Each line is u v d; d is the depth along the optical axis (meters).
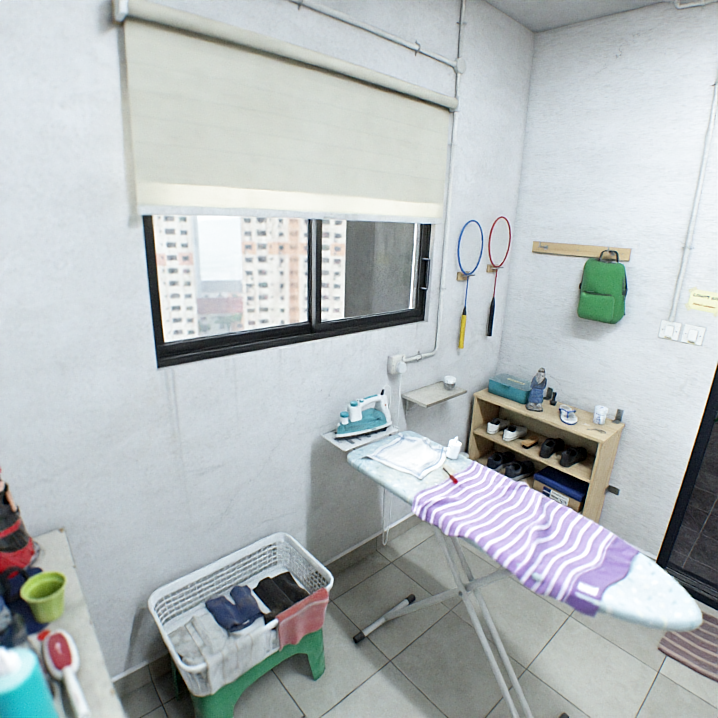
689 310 1.894
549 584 1.048
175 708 1.494
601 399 2.272
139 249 1.220
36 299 1.082
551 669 1.690
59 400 1.175
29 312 1.078
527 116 2.299
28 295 1.068
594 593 1.008
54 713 0.680
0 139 0.948
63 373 1.166
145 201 1.163
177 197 1.216
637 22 1.821
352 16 1.468
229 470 1.610
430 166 1.855
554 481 2.304
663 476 2.092
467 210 2.156
